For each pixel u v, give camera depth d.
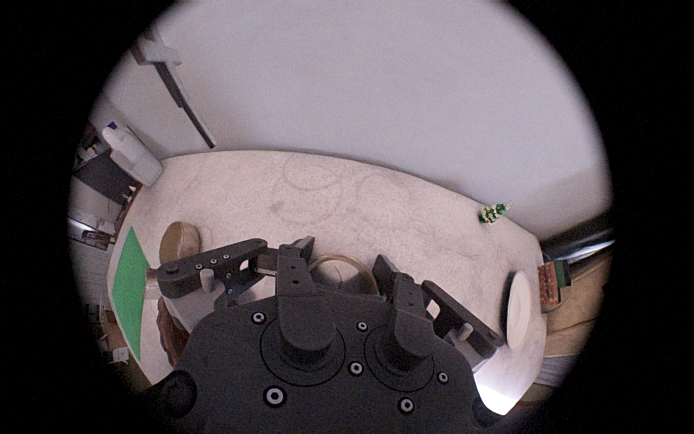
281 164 0.174
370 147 0.177
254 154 0.184
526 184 0.102
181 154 0.213
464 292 0.113
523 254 0.139
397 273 0.081
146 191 0.138
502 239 0.151
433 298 0.056
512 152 0.084
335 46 0.063
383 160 0.194
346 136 0.168
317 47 0.064
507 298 0.102
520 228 0.173
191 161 0.181
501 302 0.101
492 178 0.139
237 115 0.138
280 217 0.140
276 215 0.140
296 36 0.051
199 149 0.202
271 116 0.145
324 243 0.132
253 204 0.144
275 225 0.135
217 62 0.054
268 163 0.175
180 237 0.111
